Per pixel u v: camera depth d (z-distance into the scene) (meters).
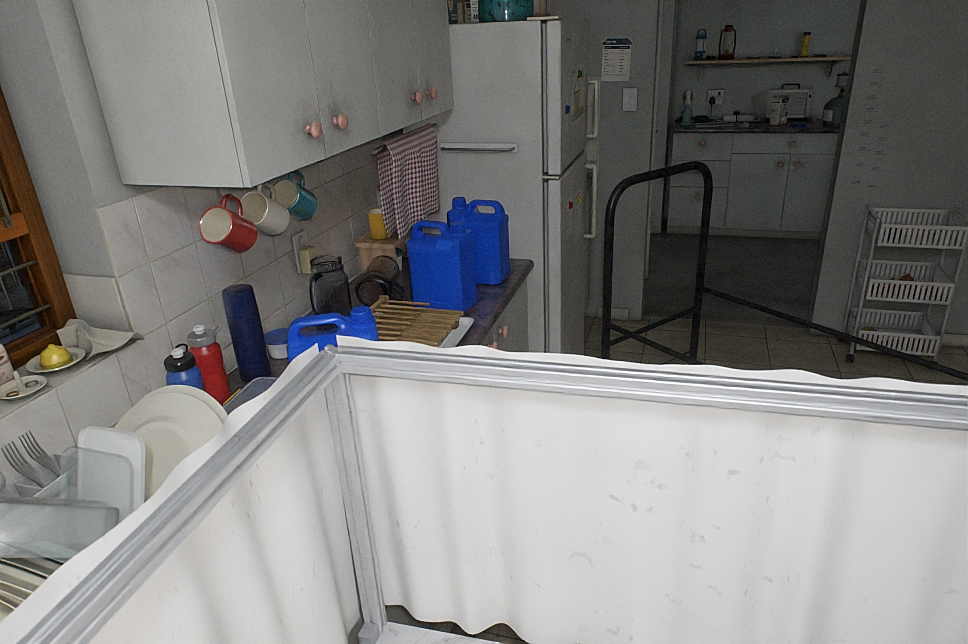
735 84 5.412
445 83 2.253
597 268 4.028
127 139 1.354
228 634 0.844
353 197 2.362
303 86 1.459
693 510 0.972
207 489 0.690
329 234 2.226
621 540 1.015
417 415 1.028
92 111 1.325
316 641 1.044
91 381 1.374
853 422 0.848
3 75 1.286
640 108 3.583
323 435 1.033
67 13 1.256
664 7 4.893
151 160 1.358
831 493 0.889
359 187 2.398
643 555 1.006
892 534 0.901
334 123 1.589
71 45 1.269
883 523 0.900
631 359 3.633
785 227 5.300
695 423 0.910
